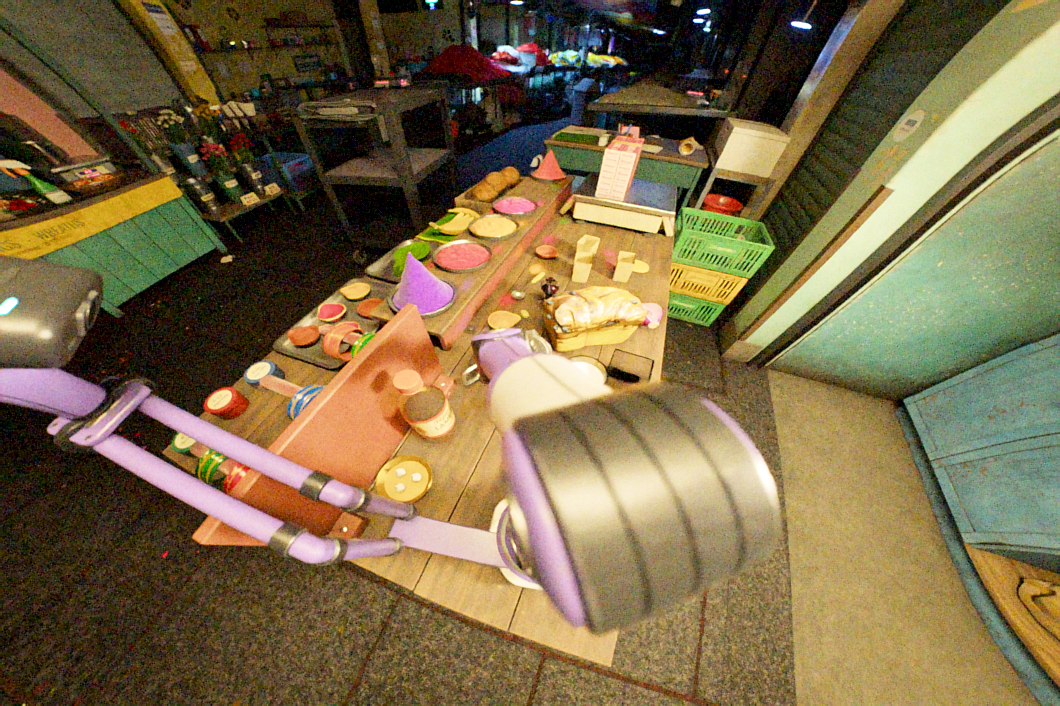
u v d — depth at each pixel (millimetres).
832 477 1162
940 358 1140
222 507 189
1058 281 772
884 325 1127
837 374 1425
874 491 1117
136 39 1850
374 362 379
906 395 1369
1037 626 748
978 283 865
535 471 70
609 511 56
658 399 80
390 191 2223
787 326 1307
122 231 1522
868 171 862
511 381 137
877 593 871
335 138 4511
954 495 975
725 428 69
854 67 1198
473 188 1186
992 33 569
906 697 700
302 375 598
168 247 1785
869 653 763
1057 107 528
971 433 995
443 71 3967
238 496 245
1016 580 818
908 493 1106
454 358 645
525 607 365
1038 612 752
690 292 1600
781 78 3322
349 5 4507
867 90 1143
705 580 58
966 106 582
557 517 57
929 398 1203
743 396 1430
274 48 4096
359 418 384
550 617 358
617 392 91
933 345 1107
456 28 5136
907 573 907
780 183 1747
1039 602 749
